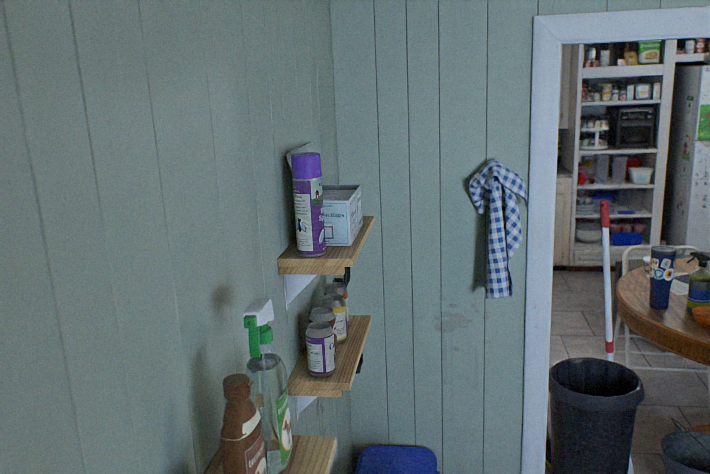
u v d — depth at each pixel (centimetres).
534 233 209.7
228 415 82.1
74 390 64.1
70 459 63.4
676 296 286.7
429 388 231.8
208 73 100.1
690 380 364.6
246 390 82.2
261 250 127.9
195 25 95.1
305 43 167.6
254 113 123.6
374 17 200.8
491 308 220.3
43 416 59.3
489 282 203.5
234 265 111.8
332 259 137.1
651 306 274.4
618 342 418.3
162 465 83.6
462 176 209.7
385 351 230.8
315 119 179.6
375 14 200.3
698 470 269.2
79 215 65.2
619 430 230.7
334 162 208.8
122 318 73.6
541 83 196.9
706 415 328.2
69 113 63.5
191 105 93.5
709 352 241.1
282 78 144.4
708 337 243.1
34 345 58.0
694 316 251.8
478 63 199.7
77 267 64.8
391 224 217.6
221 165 105.6
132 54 76.2
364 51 203.8
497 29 196.2
